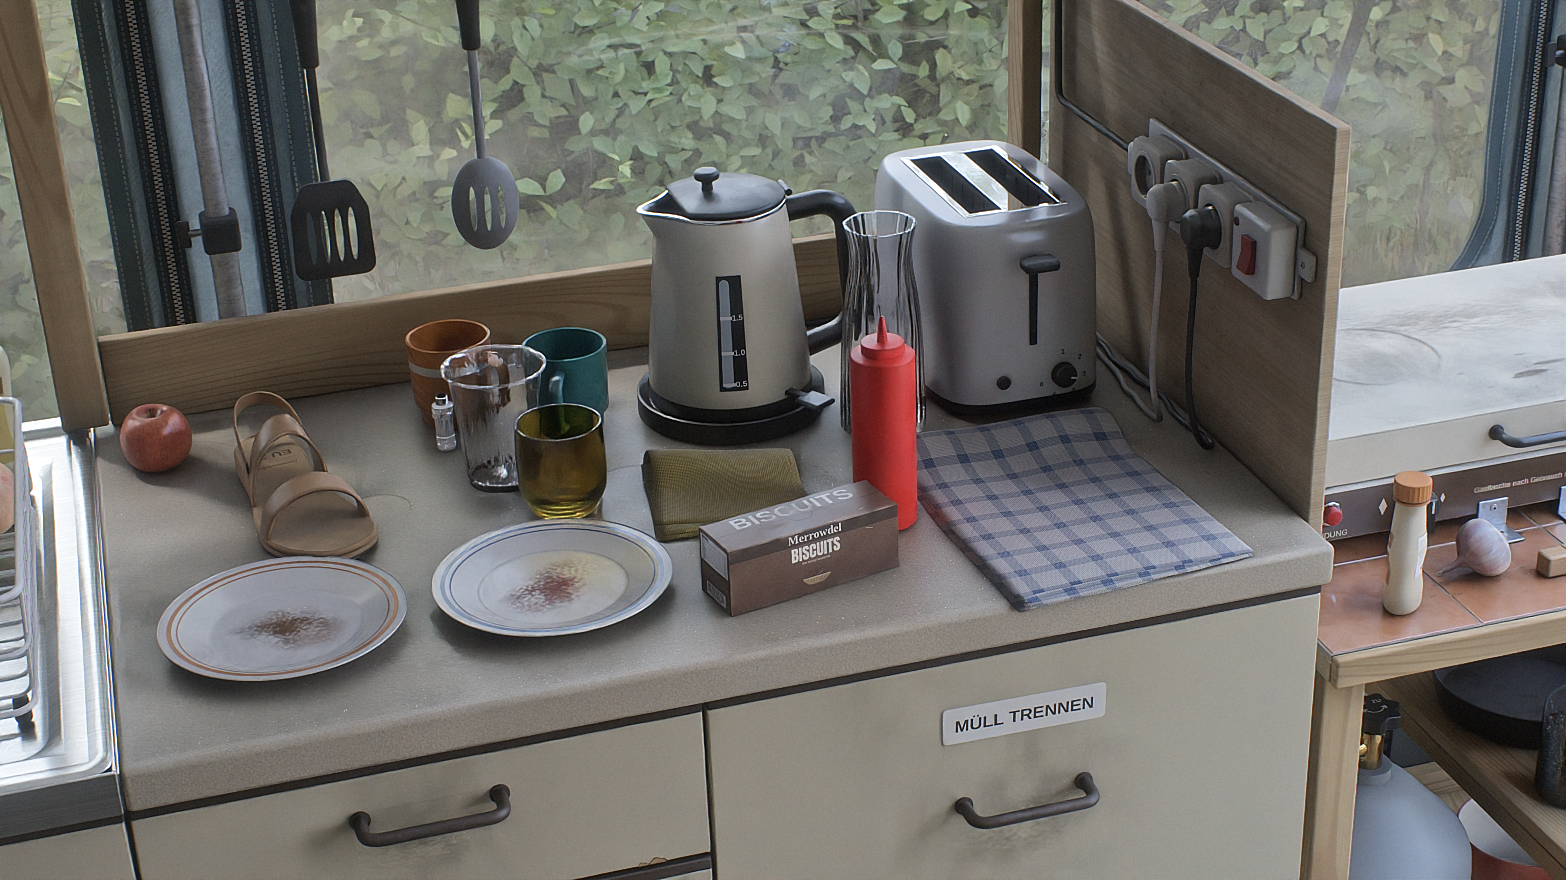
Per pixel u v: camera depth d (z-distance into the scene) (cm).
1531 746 250.4
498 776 182.9
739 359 215.1
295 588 194.3
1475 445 221.5
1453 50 514.0
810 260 240.3
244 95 224.4
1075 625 191.3
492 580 194.6
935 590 191.5
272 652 185.2
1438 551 222.2
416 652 185.4
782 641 185.0
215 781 173.9
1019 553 195.0
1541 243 276.7
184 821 176.3
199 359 225.5
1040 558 194.2
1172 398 224.2
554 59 455.3
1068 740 198.1
